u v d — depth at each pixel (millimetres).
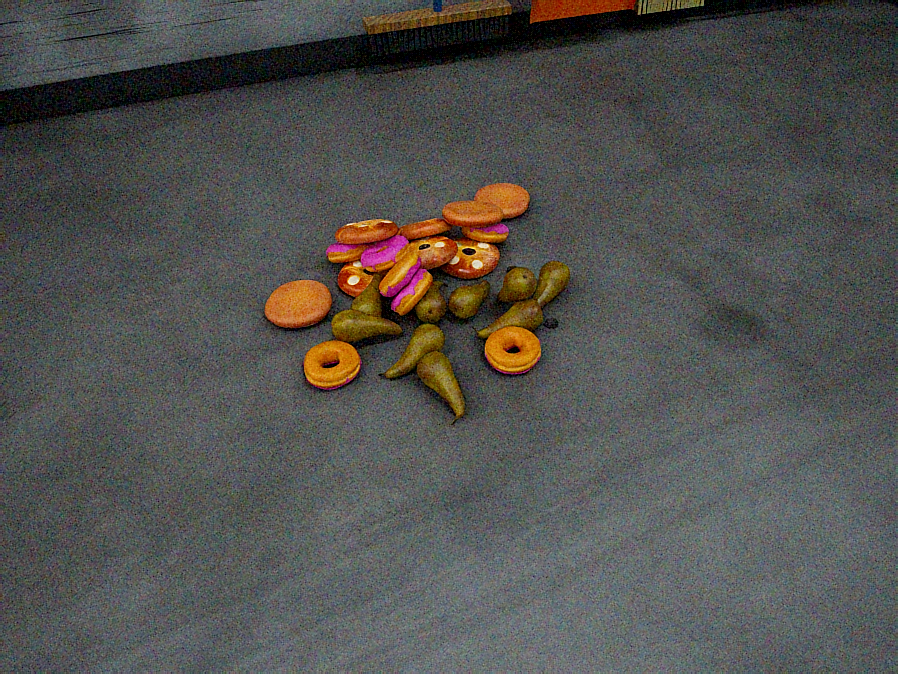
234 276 1518
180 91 2166
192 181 1805
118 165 1875
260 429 1211
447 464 1151
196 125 2029
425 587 998
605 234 1600
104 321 1422
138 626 963
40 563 1034
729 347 1331
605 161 1833
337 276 1510
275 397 1264
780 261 1517
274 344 1363
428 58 2337
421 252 1455
